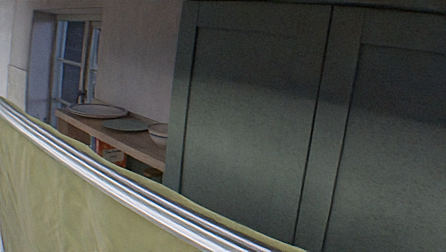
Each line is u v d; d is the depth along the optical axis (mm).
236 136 764
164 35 1344
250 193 752
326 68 637
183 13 824
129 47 1476
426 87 555
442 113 544
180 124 845
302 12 656
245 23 727
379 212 606
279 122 704
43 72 2333
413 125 569
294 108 675
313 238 668
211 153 806
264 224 737
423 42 546
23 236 552
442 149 547
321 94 644
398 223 589
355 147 624
